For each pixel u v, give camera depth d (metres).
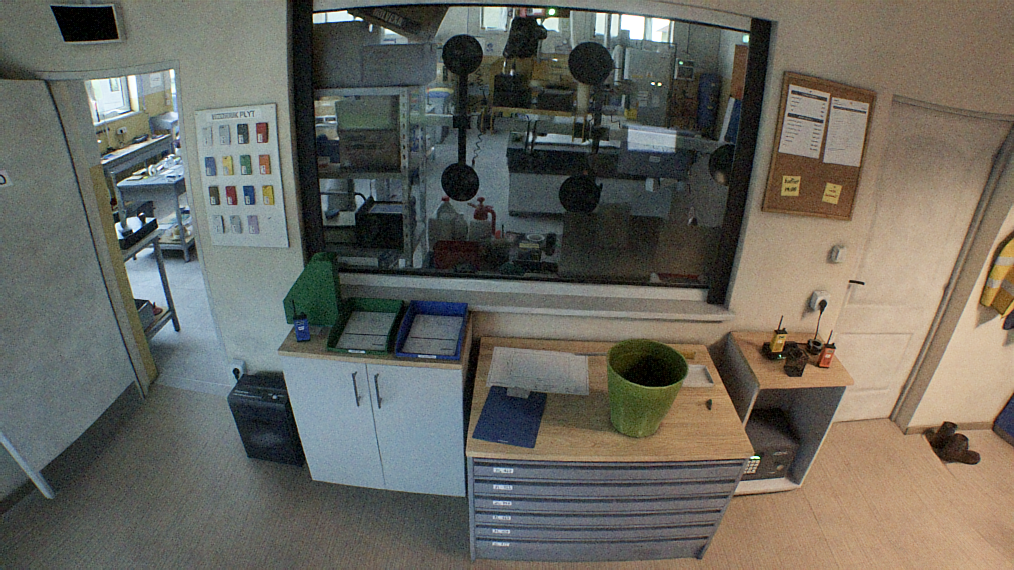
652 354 1.961
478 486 1.877
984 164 2.154
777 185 2.095
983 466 2.498
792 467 2.505
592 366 2.273
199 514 2.120
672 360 1.908
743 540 2.202
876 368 2.760
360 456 2.288
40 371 1.961
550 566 2.112
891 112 2.074
